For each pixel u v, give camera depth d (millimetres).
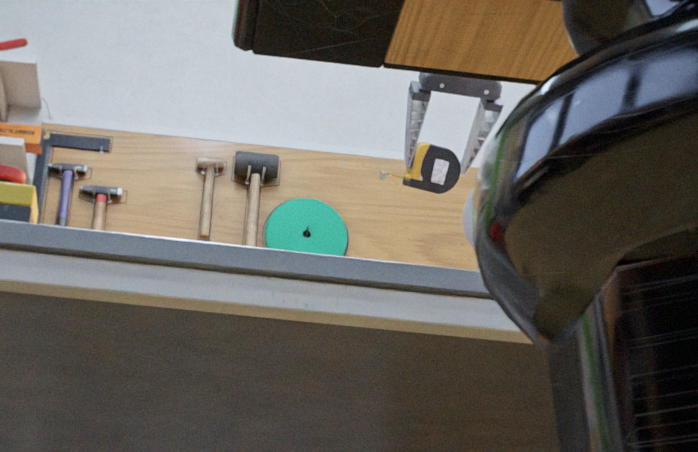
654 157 293
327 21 665
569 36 408
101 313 1433
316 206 3778
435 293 1333
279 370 1590
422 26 665
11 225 1273
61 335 1508
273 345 1506
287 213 3756
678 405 295
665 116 290
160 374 1627
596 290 326
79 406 1777
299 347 1508
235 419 1800
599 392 324
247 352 1533
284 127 3914
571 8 391
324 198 3824
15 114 3807
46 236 1275
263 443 1911
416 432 1820
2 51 3876
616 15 383
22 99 3764
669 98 290
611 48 307
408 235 3818
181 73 3933
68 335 1506
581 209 311
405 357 1525
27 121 3804
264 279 1307
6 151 3518
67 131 3788
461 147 3973
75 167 3699
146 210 3732
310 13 659
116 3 3990
